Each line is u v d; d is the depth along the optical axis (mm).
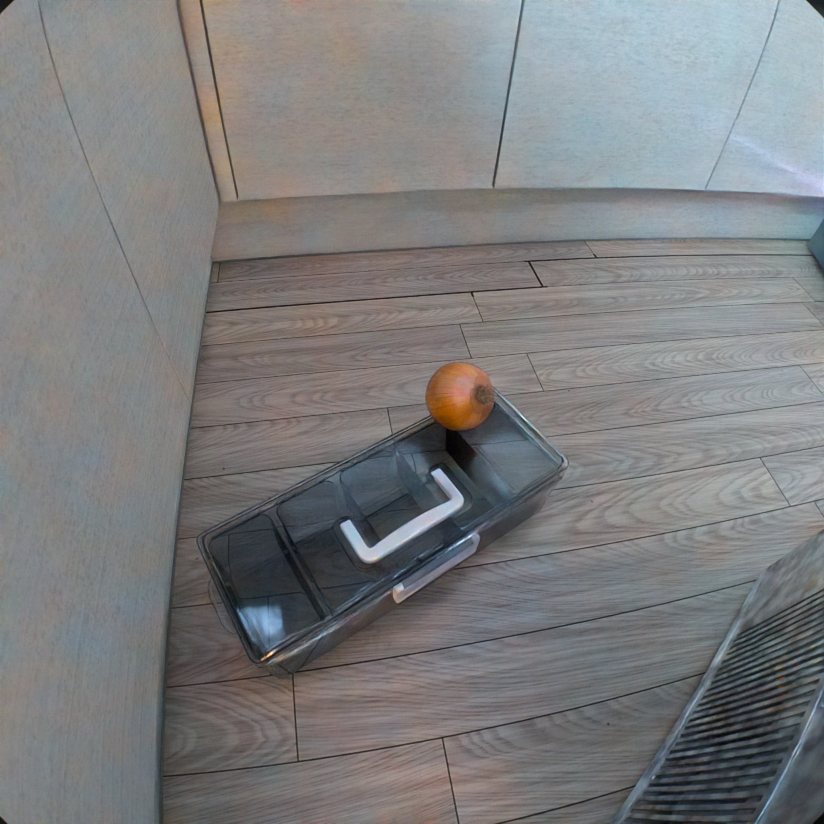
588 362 848
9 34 220
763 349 898
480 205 986
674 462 723
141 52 454
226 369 800
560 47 721
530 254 1050
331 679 522
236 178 805
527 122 813
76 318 313
